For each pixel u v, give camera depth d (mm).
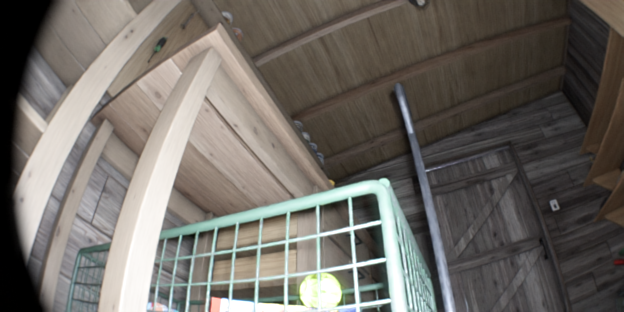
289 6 1758
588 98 2246
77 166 608
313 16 1850
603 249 1783
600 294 1603
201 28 1434
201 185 1009
